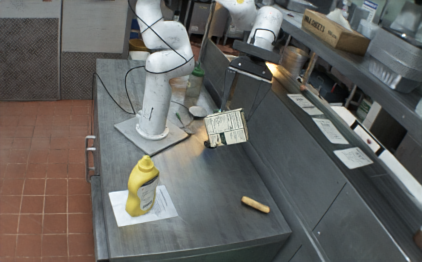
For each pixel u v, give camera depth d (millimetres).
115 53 2648
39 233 1606
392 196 698
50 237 1607
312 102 1054
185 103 1393
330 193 774
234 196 978
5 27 2142
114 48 2618
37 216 1695
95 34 2483
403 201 690
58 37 2360
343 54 791
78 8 2295
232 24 4957
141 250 746
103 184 901
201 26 4698
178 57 990
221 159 1120
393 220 621
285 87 1105
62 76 2620
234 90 1313
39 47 2352
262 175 1089
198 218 874
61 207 1802
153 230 806
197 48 4633
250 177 1071
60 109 2632
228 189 999
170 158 1064
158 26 958
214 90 1538
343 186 728
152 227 813
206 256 833
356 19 1028
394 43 617
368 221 642
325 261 772
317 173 828
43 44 2349
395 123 2508
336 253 735
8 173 1895
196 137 1198
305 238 851
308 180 864
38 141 2231
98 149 1129
